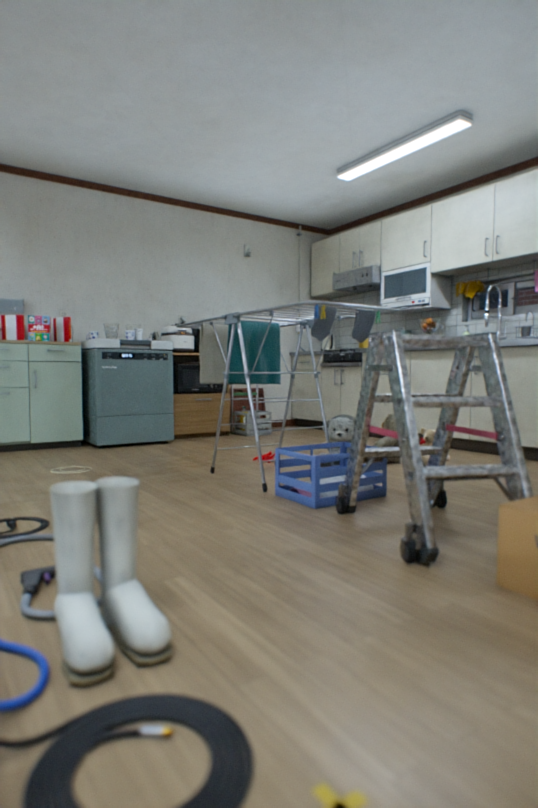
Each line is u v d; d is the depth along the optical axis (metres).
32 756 0.830
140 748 0.849
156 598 1.412
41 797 0.740
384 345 1.905
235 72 2.903
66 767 0.797
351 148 3.881
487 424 3.897
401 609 1.350
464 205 4.257
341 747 0.852
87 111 3.341
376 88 3.062
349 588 1.481
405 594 1.442
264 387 5.765
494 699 0.979
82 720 0.899
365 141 3.763
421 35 2.581
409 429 1.734
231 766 0.794
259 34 2.576
